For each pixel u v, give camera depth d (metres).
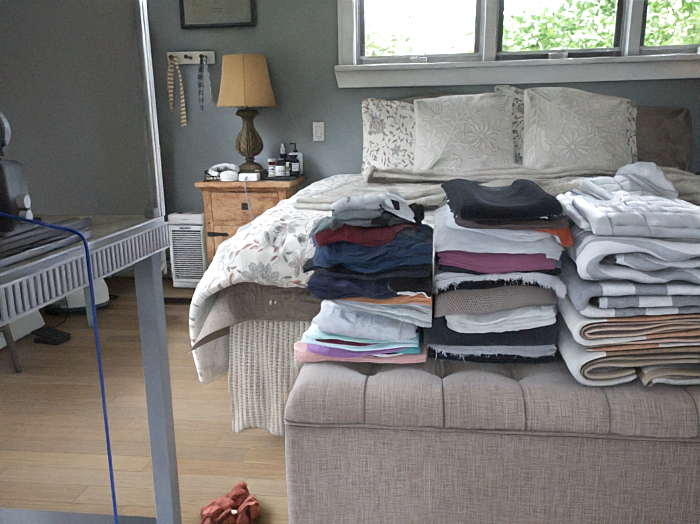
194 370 2.652
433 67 3.693
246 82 3.554
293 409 1.358
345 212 1.455
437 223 1.493
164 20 3.872
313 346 1.496
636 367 1.368
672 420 1.276
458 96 3.301
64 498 1.773
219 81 3.913
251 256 1.902
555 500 1.337
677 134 3.504
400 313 1.442
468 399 1.326
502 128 3.242
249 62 3.552
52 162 1.166
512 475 1.335
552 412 1.302
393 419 1.334
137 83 1.090
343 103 3.845
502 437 1.322
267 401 2.047
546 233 1.410
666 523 1.323
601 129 3.095
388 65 3.723
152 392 1.196
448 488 1.358
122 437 2.103
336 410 1.347
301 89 3.859
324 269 1.466
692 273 1.299
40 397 2.422
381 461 1.361
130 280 4.177
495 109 3.244
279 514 1.679
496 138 3.205
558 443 1.311
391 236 1.424
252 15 3.775
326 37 3.770
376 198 1.479
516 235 1.408
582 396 1.314
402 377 1.402
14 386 2.528
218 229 3.689
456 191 1.513
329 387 1.370
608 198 1.518
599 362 1.339
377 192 2.533
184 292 3.863
